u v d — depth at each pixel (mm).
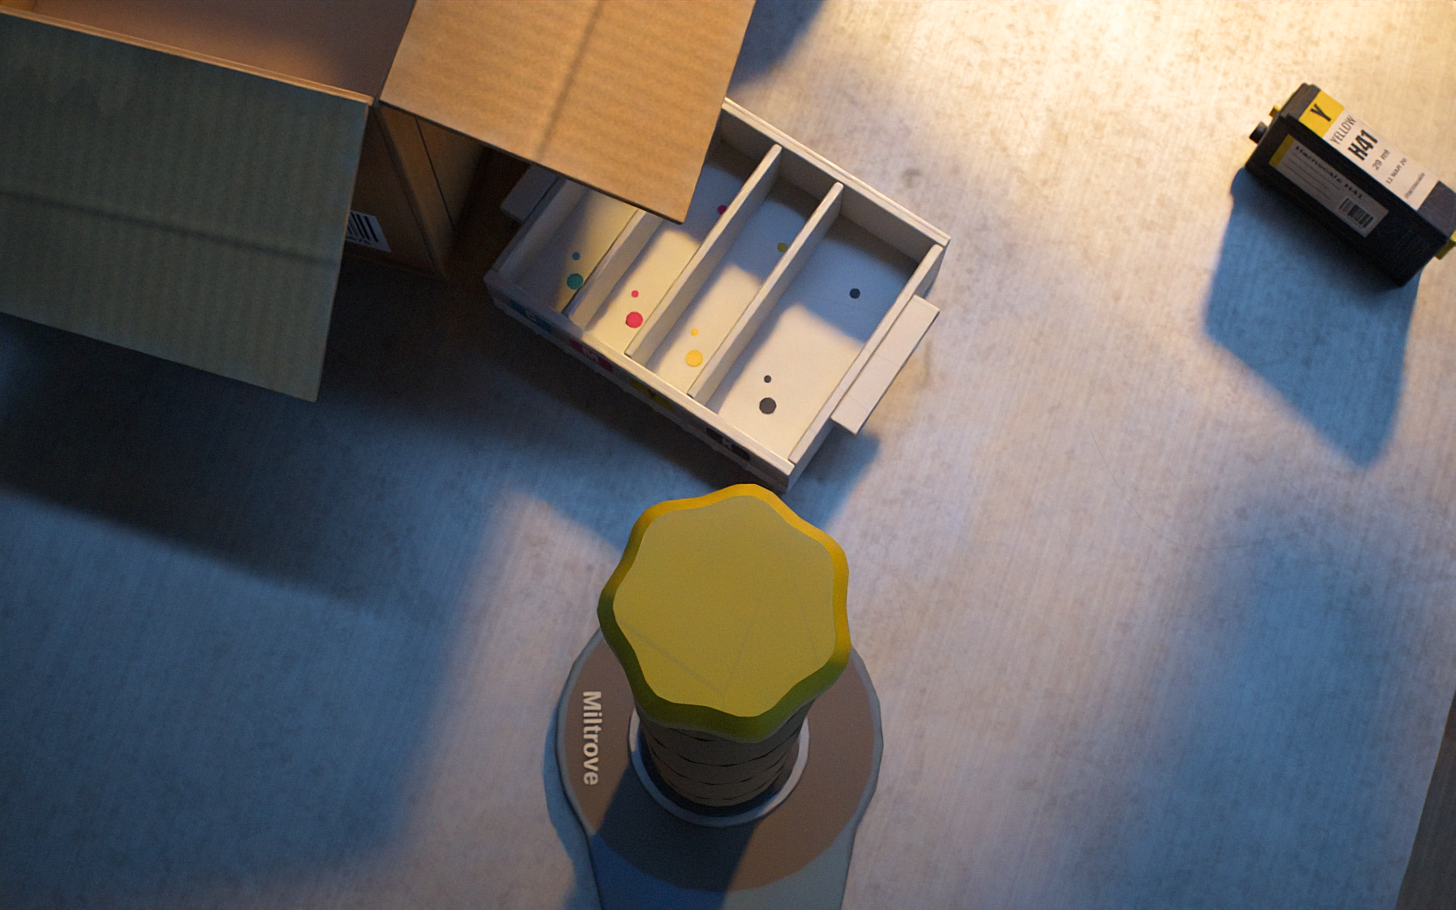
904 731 736
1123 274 780
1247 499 759
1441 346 775
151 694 735
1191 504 758
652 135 636
